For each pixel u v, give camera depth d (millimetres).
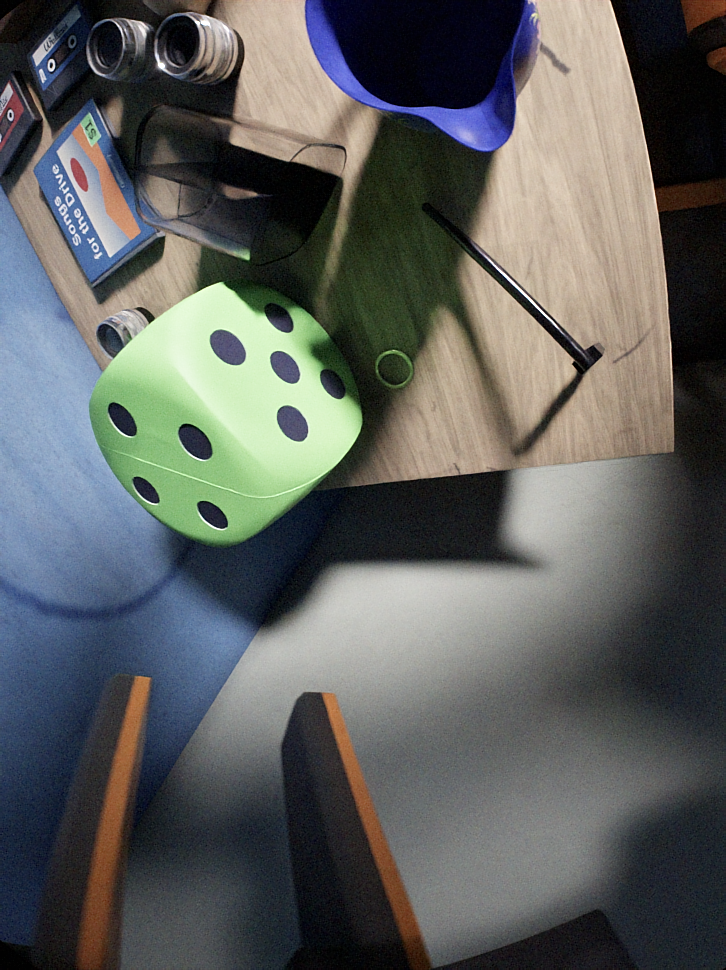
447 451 397
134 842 428
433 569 676
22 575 393
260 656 644
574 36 187
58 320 446
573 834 317
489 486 807
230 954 302
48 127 315
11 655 369
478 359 334
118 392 261
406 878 332
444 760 421
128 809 58
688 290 902
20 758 353
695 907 229
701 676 384
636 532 581
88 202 345
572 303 285
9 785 335
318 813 66
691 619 441
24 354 410
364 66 198
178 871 387
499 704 453
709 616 433
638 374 296
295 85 251
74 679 425
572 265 270
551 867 301
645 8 494
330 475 466
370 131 258
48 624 410
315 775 72
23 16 233
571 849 307
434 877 326
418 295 319
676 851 270
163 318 251
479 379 344
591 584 540
